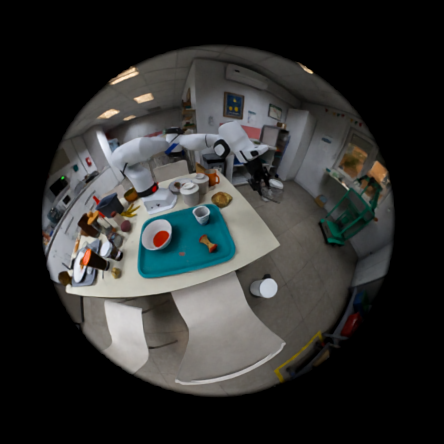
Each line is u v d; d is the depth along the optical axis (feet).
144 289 0.796
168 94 3.511
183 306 1.387
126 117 4.480
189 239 1.252
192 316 1.297
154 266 0.989
